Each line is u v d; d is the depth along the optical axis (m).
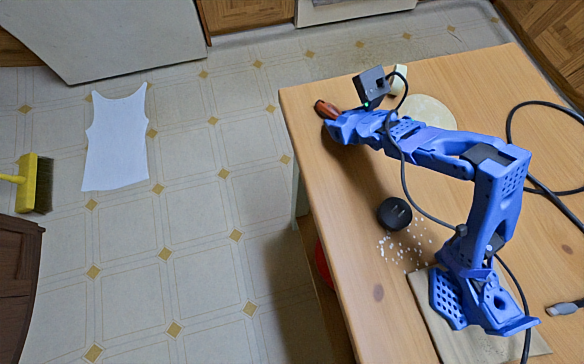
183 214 1.418
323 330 1.246
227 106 1.649
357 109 0.503
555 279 0.485
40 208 1.358
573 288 0.482
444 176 0.549
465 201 0.532
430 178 0.547
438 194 0.536
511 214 0.333
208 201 1.444
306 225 1.182
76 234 1.371
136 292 1.285
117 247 1.354
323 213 0.518
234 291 1.296
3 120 1.586
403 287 0.476
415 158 0.370
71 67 1.539
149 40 1.524
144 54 1.589
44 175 1.477
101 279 1.301
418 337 0.449
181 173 1.495
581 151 0.574
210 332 1.234
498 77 0.640
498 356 0.432
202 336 1.228
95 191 1.451
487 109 0.608
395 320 0.457
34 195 1.337
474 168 0.309
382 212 0.495
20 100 1.636
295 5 1.723
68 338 1.217
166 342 1.216
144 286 1.295
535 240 0.508
